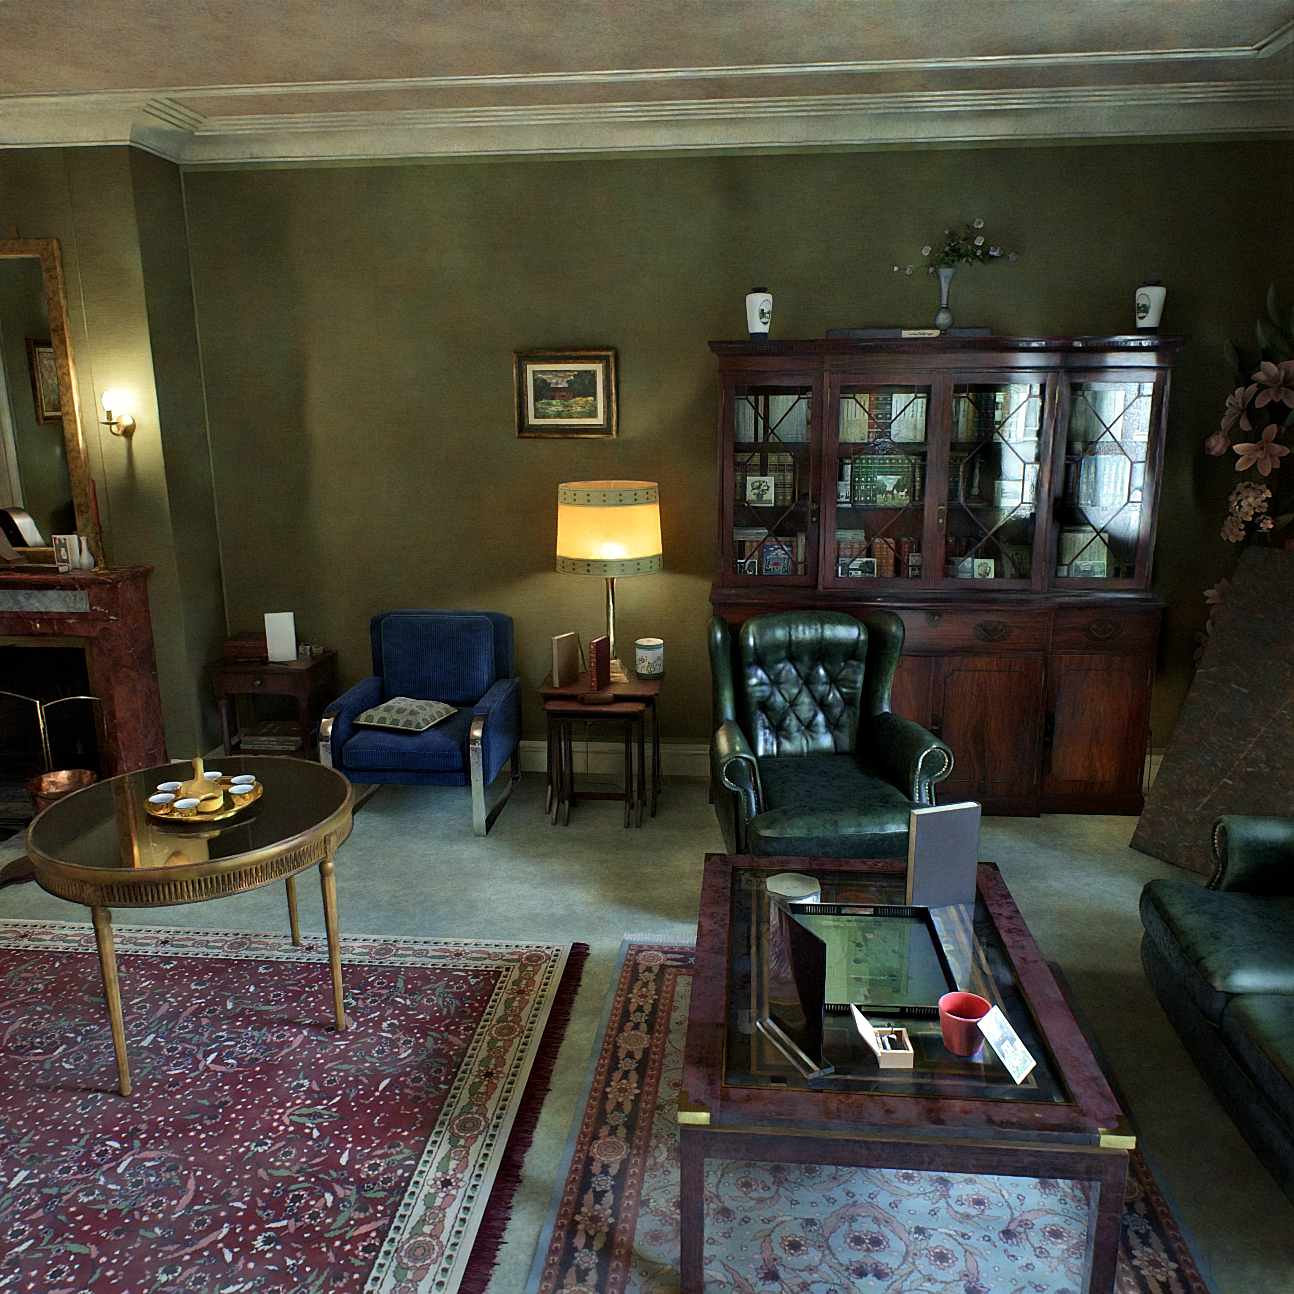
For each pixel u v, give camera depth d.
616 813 4.785
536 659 5.207
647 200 4.664
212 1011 3.259
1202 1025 2.693
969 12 3.307
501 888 4.070
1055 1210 2.442
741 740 3.858
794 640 4.147
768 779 3.942
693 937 3.688
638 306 4.772
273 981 3.423
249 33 3.444
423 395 4.958
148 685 4.904
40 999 3.332
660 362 4.820
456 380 4.927
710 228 4.666
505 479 5.013
